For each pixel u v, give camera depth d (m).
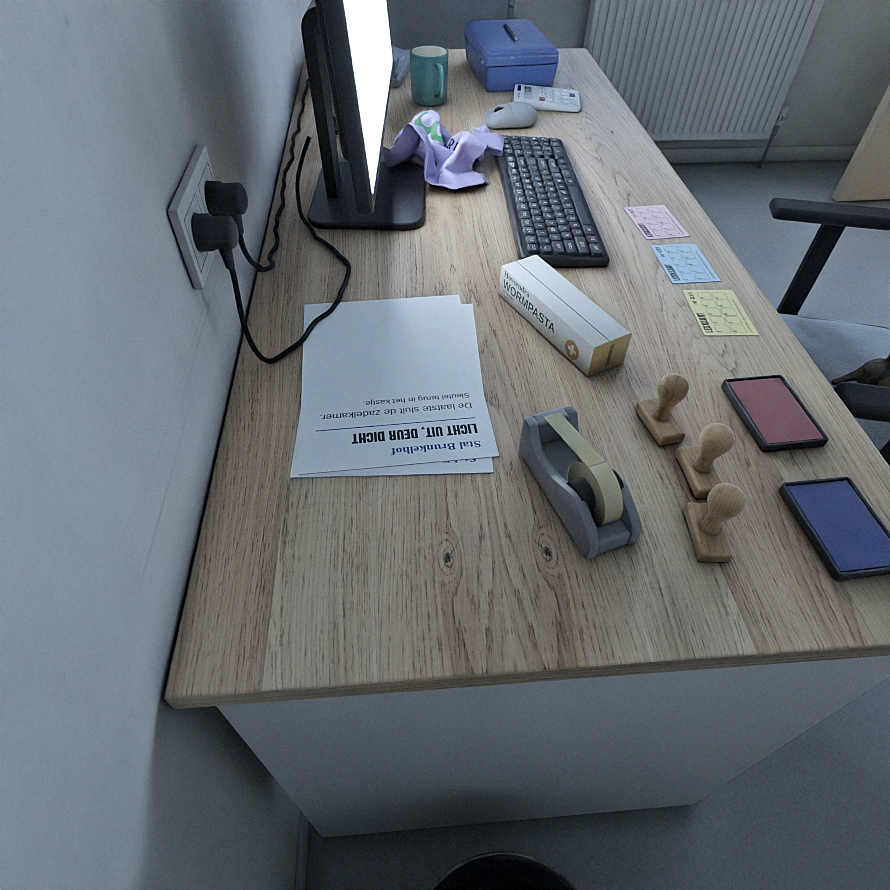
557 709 0.620
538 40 1.370
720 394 0.732
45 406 0.355
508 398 0.722
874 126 2.379
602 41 2.360
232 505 0.613
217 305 0.702
